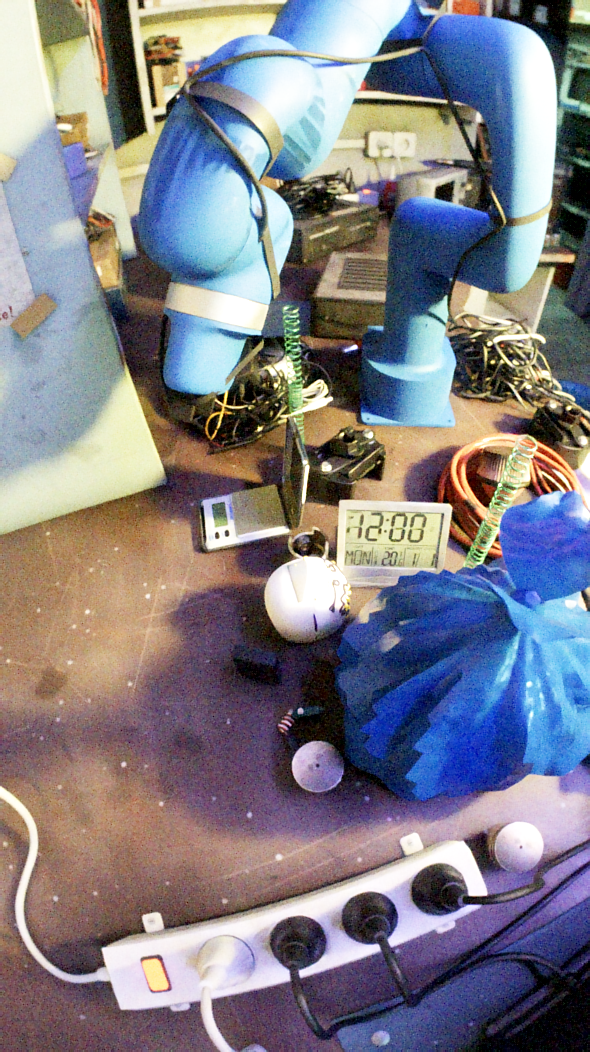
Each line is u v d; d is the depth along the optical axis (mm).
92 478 501
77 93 672
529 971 243
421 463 563
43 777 345
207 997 173
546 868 275
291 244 920
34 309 327
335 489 501
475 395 630
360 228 1007
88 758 359
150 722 381
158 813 334
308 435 597
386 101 1079
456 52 215
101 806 334
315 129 232
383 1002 240
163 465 571
